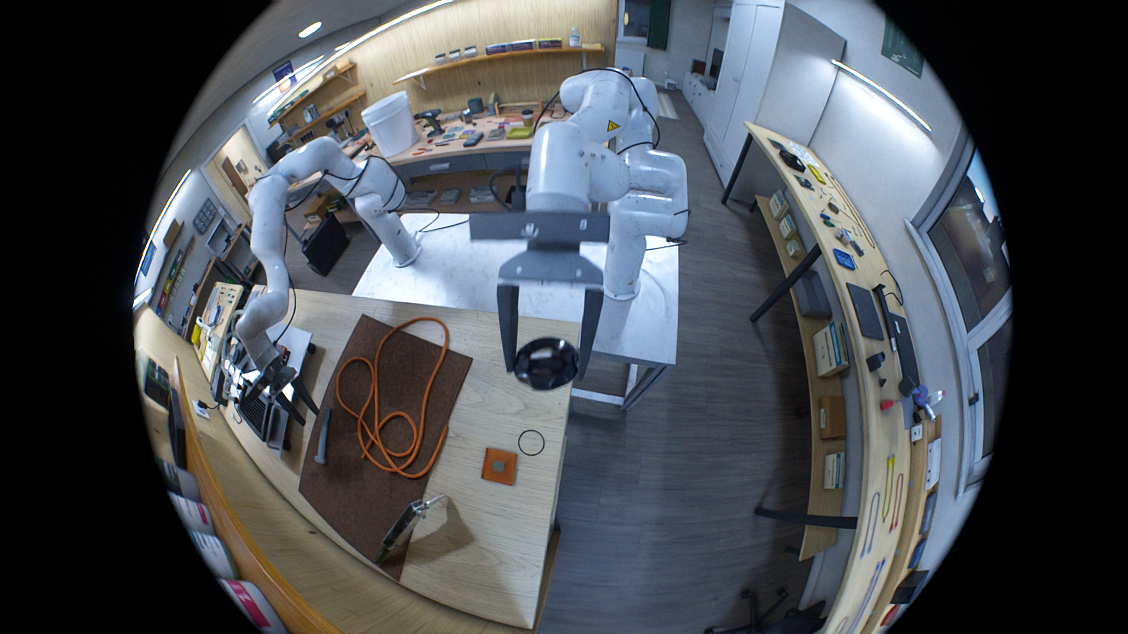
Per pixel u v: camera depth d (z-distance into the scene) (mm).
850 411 1031
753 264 1796
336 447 449
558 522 1112
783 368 1422
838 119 919
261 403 395
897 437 434
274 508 276
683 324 1581
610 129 388
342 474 421
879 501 345
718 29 2259
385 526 379
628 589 917
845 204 1020
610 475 1218
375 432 469
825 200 1001
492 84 1333
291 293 674
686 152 2534
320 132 1417
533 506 426
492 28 943
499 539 393
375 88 1199
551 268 293
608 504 1150
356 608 168
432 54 1057
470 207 1851
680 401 1375
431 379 527
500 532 400
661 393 1400
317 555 245
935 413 351
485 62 1174
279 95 1263
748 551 939
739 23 1059
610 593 910
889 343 608
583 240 221
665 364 687
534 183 275
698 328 1567
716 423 1307
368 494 408
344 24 1323
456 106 1476
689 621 761
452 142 1228
